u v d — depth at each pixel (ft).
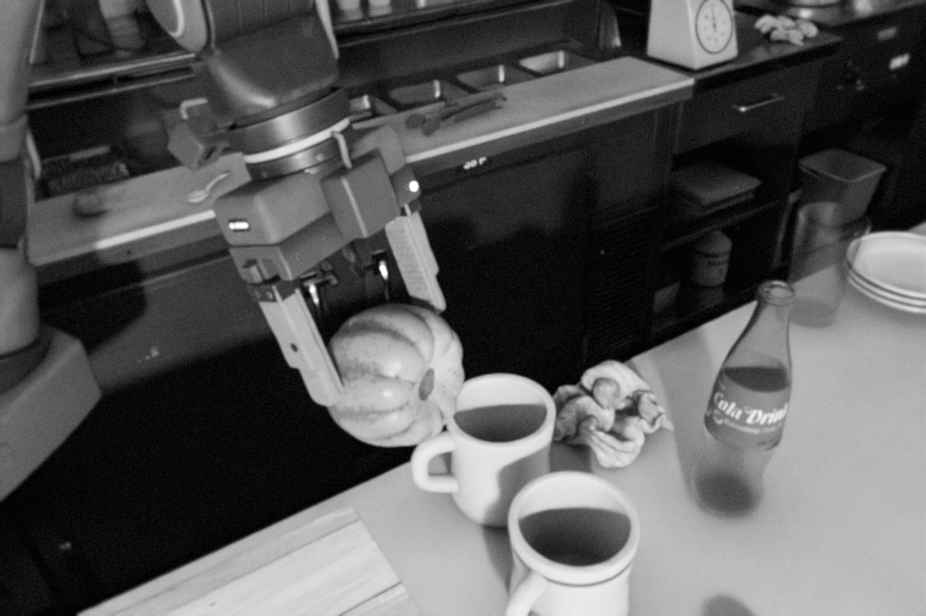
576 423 2.317
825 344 2.666
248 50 1.267
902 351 2.617
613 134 5.573
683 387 2.507
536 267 5.627
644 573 1.927
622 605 1.731
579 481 1.797
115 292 4.028
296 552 2.018
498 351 5.840
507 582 1.921
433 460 2.279
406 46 5.746
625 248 6.418
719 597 1.862
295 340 1.388
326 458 5.405
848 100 7.152
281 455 5.168
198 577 1.966
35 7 2.033
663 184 6.133
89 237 3.818
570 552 1.945
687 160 7.931
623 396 2.380
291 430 5.111
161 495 4.795
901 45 7.189
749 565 1.934
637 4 6.370
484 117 4.984
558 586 1.614
